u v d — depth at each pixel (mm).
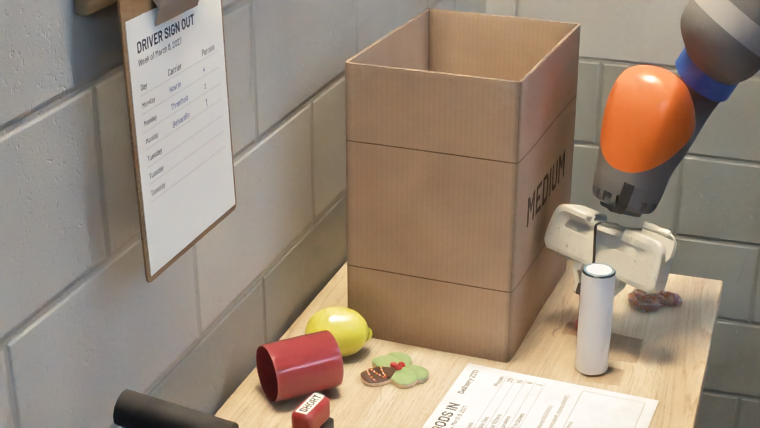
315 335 1720
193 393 1637
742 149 2828
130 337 1451
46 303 1267
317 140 1959
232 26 1609
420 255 1801
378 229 1812
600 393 1733
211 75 1440
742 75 1695
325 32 1931
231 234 1691
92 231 1338
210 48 1430
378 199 1794
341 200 2103
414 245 1799
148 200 1327
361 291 1861
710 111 1808
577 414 1682
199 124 1424
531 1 2858
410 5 2334
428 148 1735
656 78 1715
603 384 1758
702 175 2882
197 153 1427
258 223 1776
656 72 1722
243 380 1795
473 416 1679
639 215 1787
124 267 1417
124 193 1395
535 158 1779
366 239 1825
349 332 1791
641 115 1716
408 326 1853
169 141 1359
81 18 1261
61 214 1274
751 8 1635
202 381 1660
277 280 1873
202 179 1446
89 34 1280
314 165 1960
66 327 1310
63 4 1225
